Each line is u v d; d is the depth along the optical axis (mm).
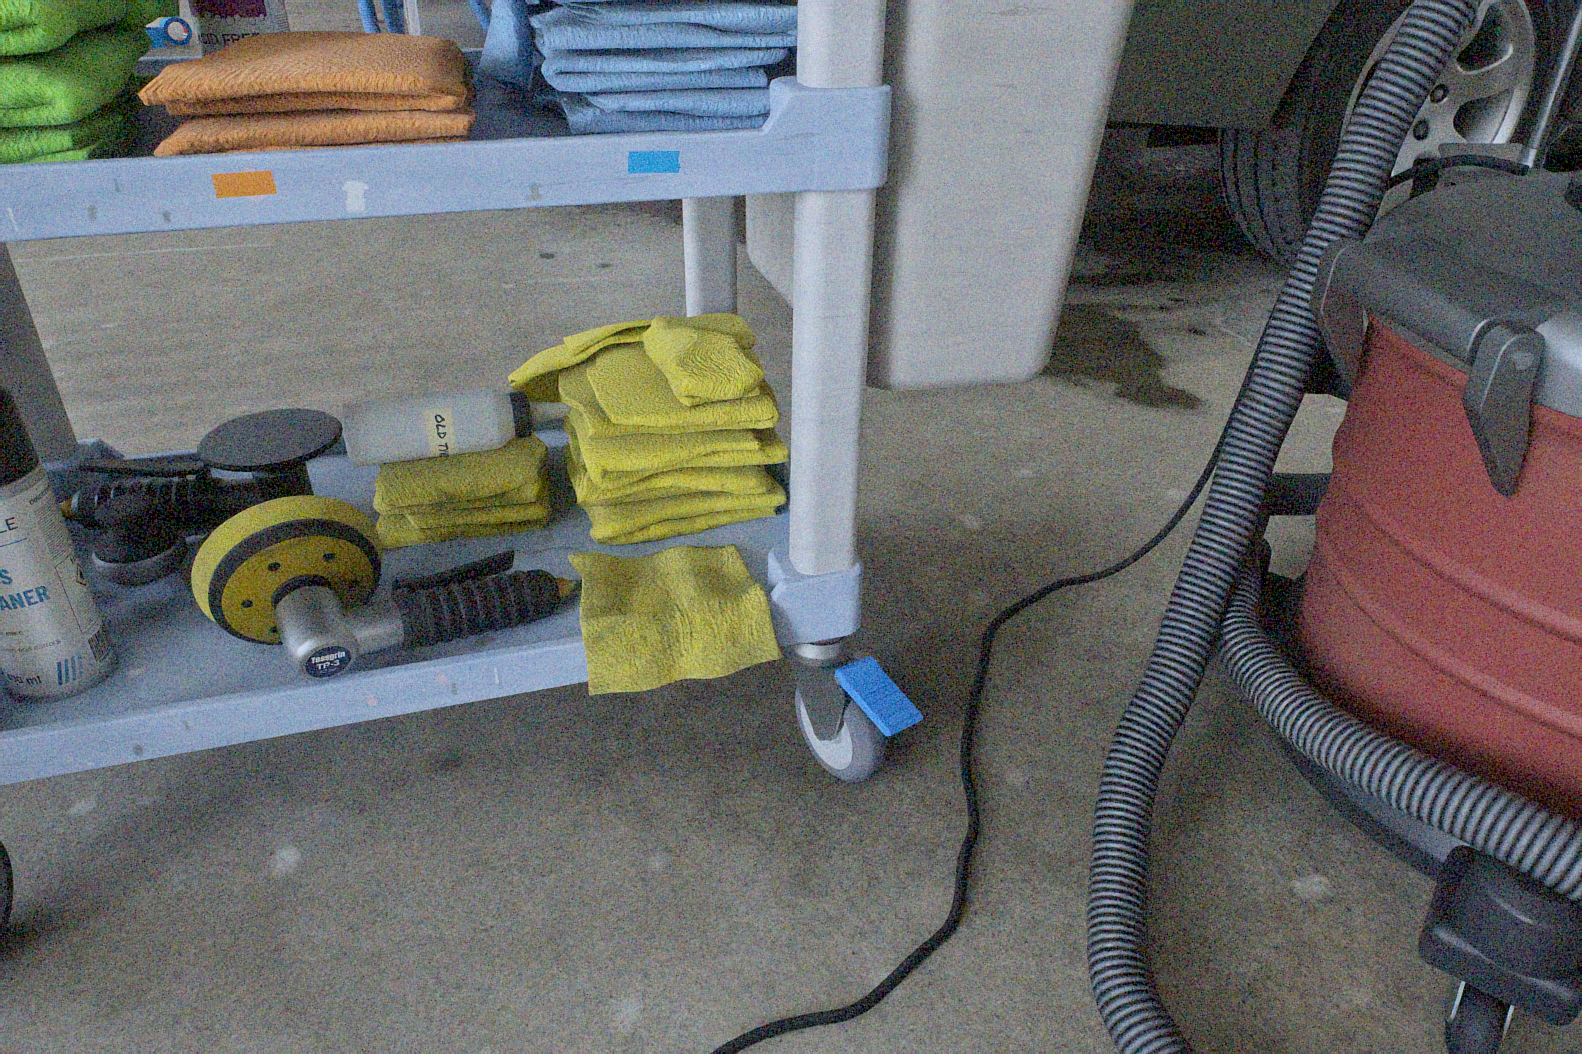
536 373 921
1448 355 611
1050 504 1266
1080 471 1339
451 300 1843
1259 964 723
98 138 556
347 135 587
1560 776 644
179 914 742
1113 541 1196
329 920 740
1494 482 601
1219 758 897
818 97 607
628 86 666
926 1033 676
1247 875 790
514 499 877
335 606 705
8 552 652
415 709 729
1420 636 689
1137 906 706
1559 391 556
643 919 747
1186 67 1613
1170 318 1832
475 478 870
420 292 1877
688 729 917
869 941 735
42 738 656
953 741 910
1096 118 690
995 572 1137
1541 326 562
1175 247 2204
